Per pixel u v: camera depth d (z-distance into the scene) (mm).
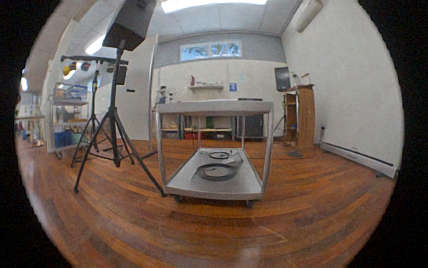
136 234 300
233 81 2978
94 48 2118
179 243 306
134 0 420
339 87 996
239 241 316
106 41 530
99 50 2448
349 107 842
